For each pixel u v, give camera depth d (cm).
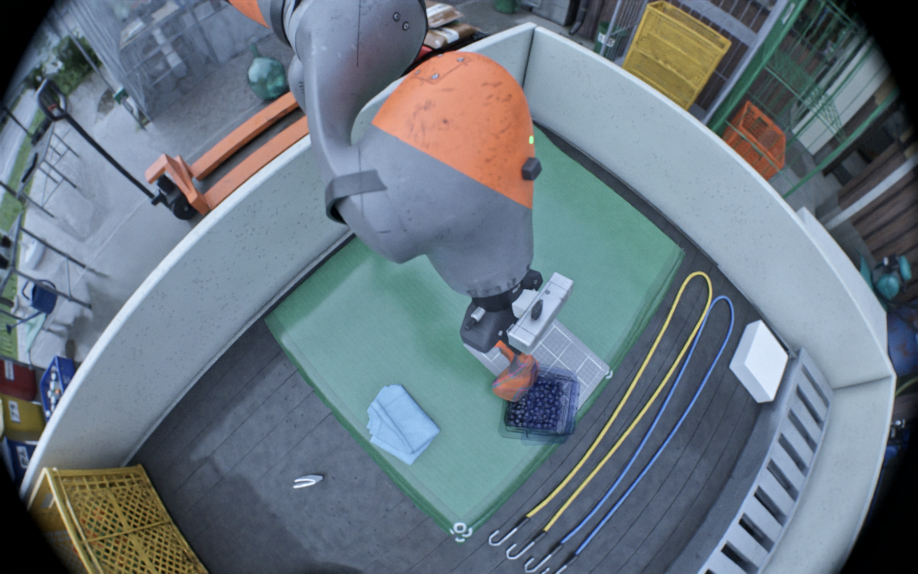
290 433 56.5
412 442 53.8
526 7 249.6
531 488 53.4
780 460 43.6
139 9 144.8
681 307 67.5
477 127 18.0
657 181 72.1
